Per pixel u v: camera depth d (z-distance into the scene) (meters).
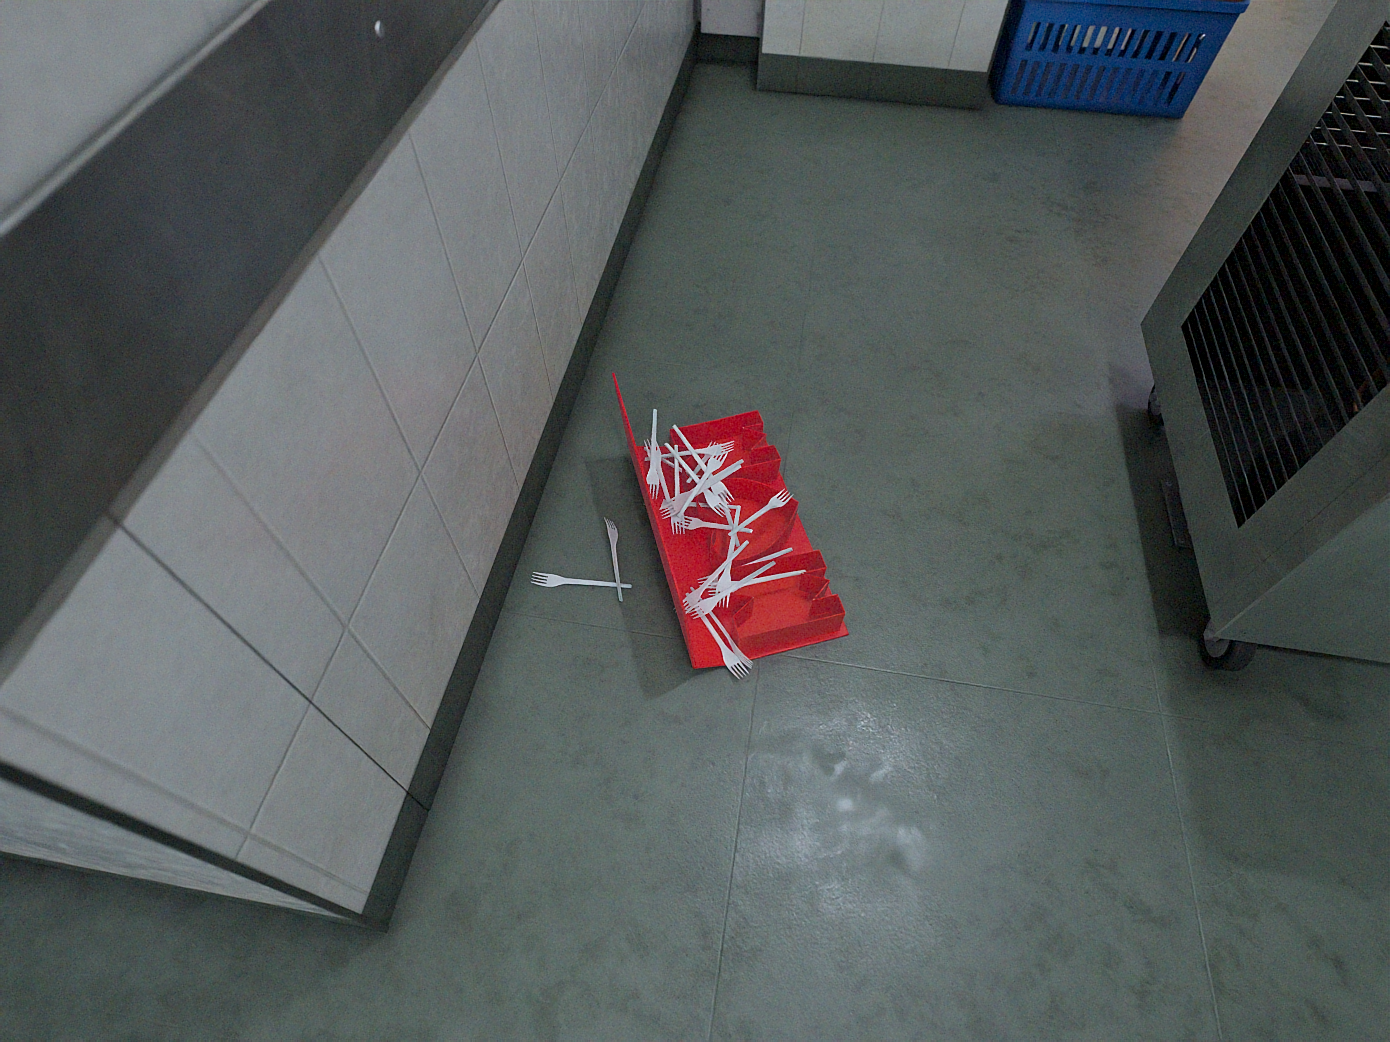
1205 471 1.151
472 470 1.039
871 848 1.035
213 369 0.546
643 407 1.493
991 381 1.540
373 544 0.804
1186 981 0.949
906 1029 0.919
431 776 1.047
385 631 0.857
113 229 0.440
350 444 0.734
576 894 1.000
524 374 1.190
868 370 1.555
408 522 0.875
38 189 0.398
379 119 0.687
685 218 1.846
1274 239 1.120
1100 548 1.313
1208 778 1.091
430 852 1.028
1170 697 1.160
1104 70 2.271
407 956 0.959
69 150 0.419
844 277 1.723
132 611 0.505
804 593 1.251
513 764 1.096
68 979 0.942
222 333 0.535
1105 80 2.070
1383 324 0.851
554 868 1.018
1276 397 1.317
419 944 0.967
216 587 0.580
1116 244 1.799
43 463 0.418
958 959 0.961
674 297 1.680
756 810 1.062
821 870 1.019
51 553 0.430
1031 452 1.434
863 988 0.943
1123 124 2.106
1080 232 1.824
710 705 1.148
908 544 1.315
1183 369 1.258
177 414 0.506
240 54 0.516
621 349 1.585
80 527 0.446
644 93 1.709
